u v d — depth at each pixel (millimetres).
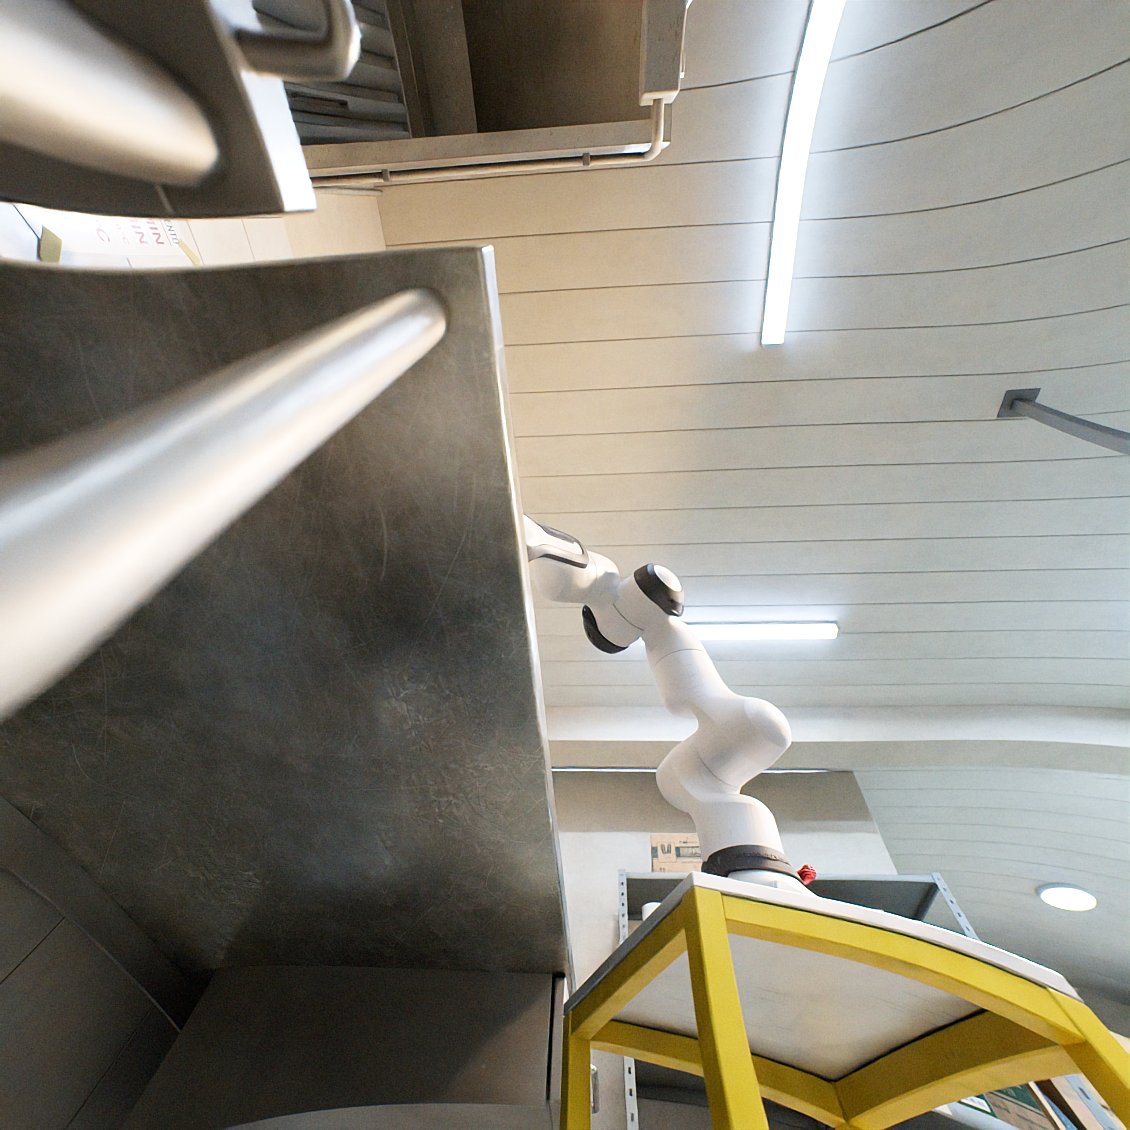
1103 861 4036
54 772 689
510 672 560
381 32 1347
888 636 3087
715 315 2253
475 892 796
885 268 2126
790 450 2542
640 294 2226
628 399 2453
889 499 2646
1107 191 2019
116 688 603
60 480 114
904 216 2035
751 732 883
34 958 843
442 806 687
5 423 441
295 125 1254
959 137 1930
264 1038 894
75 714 630
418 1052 859
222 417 157
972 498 2619
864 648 3141
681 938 556
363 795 683
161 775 685
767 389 2401
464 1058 849
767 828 804
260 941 922
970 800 3820
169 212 286
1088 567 2787
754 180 1998
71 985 894
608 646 1145
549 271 2198
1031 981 595
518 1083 824
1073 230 2062
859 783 3778
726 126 1920
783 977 650
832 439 2504
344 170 1281
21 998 844
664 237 2113
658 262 2161
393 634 540
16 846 734
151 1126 859
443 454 436
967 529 2708
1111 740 3104
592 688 3423
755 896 559
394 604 520
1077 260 2106
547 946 877
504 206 2084
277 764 659
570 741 3305
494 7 1396
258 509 472
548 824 696
